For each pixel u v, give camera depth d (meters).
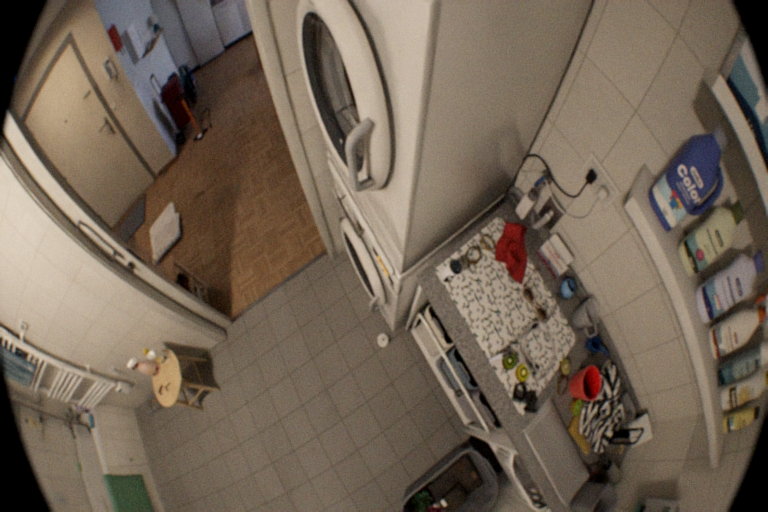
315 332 1.656
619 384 0.657
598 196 0.593
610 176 0.555
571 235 0.799
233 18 2.989
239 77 2.885
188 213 2.006
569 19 0.352
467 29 0.272
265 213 2.000
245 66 3.003
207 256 1.840
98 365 0.714
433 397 1.514
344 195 1.013
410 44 0.283
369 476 1.314
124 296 0.726
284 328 1.656
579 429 0.625
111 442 0.772
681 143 0.283
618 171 0.520
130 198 2.001
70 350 0.477
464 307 0.817
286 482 1.259
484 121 0.474
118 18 0.872
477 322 0.798
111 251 0.605
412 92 0.334
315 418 1.444
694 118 0.217
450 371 1.242
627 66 0.355
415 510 1.173
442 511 1.213
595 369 0.636
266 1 0.512
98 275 0.549
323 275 1.809
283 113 0.832
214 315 1.430
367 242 1.075
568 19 0.350
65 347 0.437
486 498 1.113
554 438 0.628
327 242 1.642
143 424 1.212
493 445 1.040
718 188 0.165
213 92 2.799
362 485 1.289
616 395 0.625
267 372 1.535
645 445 0.485
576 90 0.546
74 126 0.858
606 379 0.645
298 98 0.839
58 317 0.367
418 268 0.932
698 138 0.187
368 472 1.324
